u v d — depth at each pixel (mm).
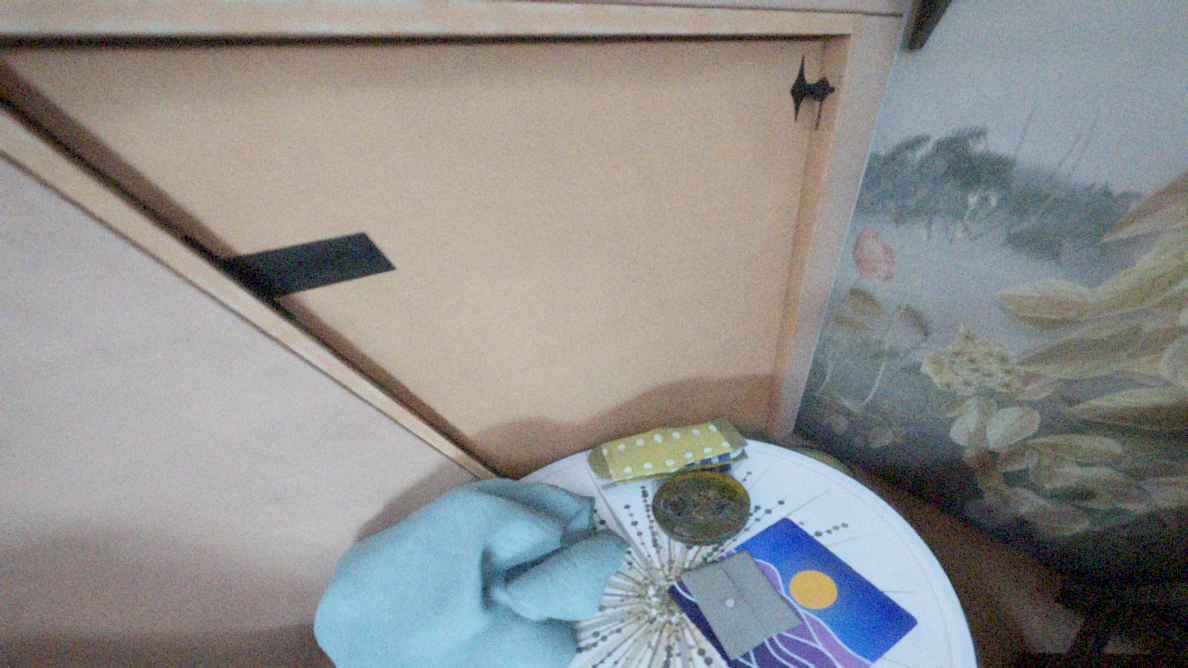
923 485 932
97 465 252
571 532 409
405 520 348
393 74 233
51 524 258
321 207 253
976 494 835
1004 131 414
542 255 363
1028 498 748
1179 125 340
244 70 201
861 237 598
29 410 218
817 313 735
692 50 323
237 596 382
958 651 346
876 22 383
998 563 854
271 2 179
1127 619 765
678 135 364
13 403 213
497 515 334
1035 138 402
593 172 341
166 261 211
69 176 177
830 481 486
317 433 323
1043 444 646
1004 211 461
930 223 522
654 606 380
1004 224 470
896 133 476
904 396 771
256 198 233
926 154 472
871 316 689
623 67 301
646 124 340
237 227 236
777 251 574
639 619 372
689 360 626
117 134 192
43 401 219
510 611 323
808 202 525
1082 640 636
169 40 193
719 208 453
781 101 407
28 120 181
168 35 175
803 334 760
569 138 312
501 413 462
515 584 321
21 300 192
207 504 308
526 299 383
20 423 220
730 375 744
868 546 421
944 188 484
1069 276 465
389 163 258
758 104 393
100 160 194
